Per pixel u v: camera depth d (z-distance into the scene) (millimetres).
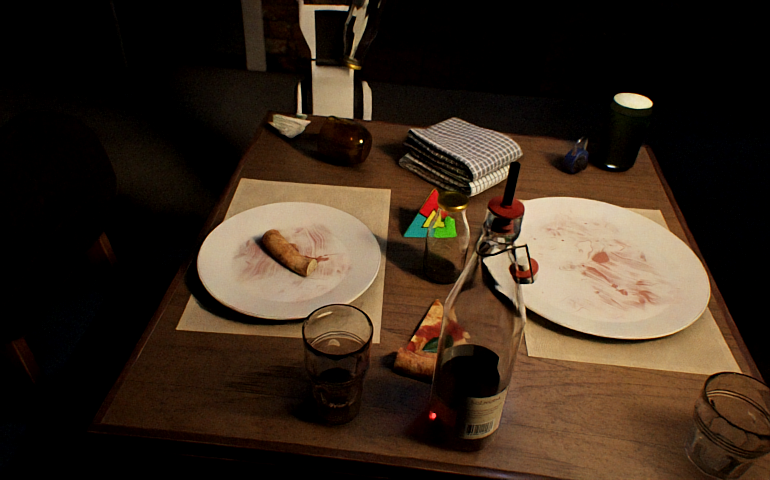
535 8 4312
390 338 851
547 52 3122
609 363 838
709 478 717
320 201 1096
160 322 854
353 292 888
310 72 3297
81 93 2975
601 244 1028
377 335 853
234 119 2869
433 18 4070
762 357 1253
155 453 735
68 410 1087
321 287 911
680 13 2961
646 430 760
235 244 975
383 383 791
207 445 716
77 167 1165
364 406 762
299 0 1463
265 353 819
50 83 3034
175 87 3087
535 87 3314
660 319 893
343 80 1570
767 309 2053
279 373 795
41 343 1786
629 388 808
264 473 1152
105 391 1109
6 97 2898
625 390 805
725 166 2753
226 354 815
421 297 918
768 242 2336
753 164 2776
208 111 2915
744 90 3149
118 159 2550
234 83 3162
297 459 732
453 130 1196
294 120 1259
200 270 905
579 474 709
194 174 2495
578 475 708
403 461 708
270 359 812
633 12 2974
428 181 1166
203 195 2385
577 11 3001
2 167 1012
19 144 1051
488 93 3230
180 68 3260
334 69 1590
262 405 756
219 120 2854
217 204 1073
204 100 2998
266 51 3244
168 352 814
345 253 975
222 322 859
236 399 762
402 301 909
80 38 3094
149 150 2617
